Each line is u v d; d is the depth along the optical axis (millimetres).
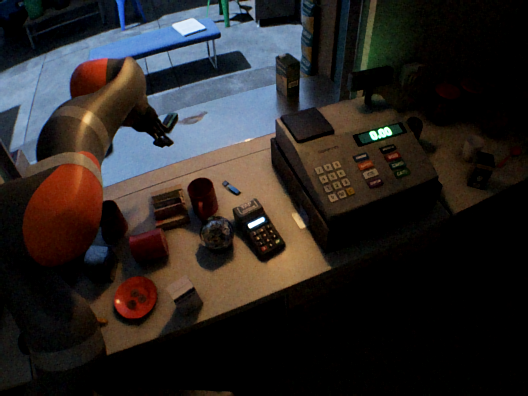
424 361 1734
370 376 1670
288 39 3756
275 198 1177
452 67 1487
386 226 1042
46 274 454
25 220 372
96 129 556
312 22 1629
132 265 970
